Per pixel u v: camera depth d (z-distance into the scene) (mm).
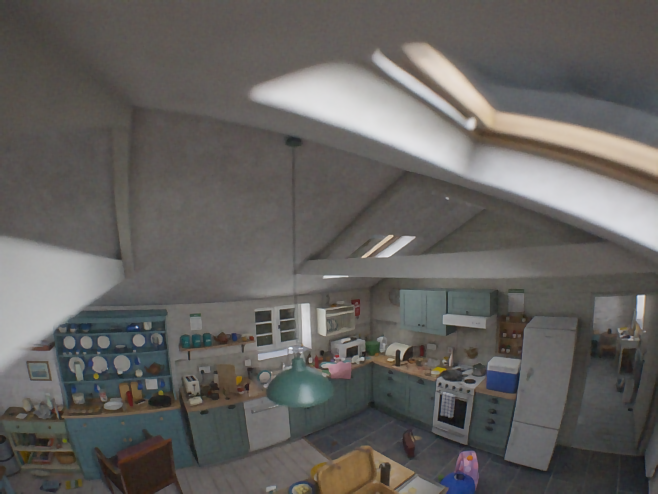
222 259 2360
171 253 2005
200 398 2520
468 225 3468
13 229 1060
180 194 1496
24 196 947
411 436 2858
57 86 187
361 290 4812
